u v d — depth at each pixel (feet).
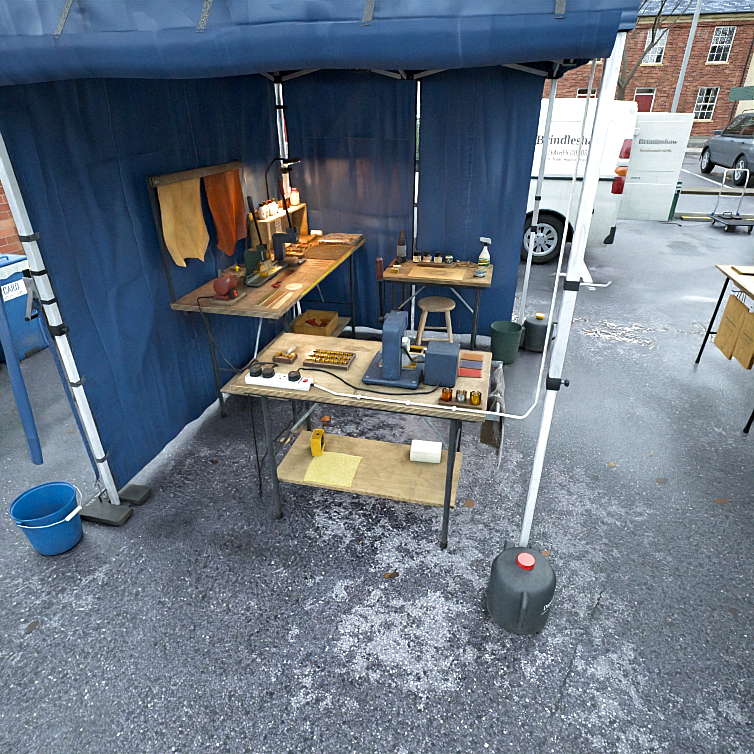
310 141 12.932
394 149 12.590
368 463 8.260
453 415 6.321
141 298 8.597
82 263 7.313
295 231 11.051
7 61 4.893
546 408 5.698
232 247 10.645
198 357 10.472
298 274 10.528
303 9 4.401
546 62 10.991
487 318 14.002
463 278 11.985
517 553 6.485
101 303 7.768
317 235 13.476
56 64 4.817
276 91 12.460
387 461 8.305
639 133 18.957
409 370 7.104
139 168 8.243
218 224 10.201
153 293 8.874
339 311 15.008
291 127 12.870
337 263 11.382
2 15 5.025
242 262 11.929
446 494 7.146
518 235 12.794
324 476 7.968
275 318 8.601
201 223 9.550
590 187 4.556
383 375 6.865
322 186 13.446
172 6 4.651
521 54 3.955
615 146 18.670
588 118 18.608
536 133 11.655
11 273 12.715
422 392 6.701
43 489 7.749
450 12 4.153
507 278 13.347
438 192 12.767
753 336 10.478
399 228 13.444
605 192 19.306
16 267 12.830
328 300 14.925
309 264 11.194
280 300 9.082
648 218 20.216
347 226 13.790
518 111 11.534
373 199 13.281
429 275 12.142
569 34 3.768
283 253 11.247
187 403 10.282
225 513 8.305
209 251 10.505
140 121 8.131
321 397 6.676
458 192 12.649
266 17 4.510
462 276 12.060
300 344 8.134
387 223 13.486
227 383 10.673
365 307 14.765
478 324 14.169
